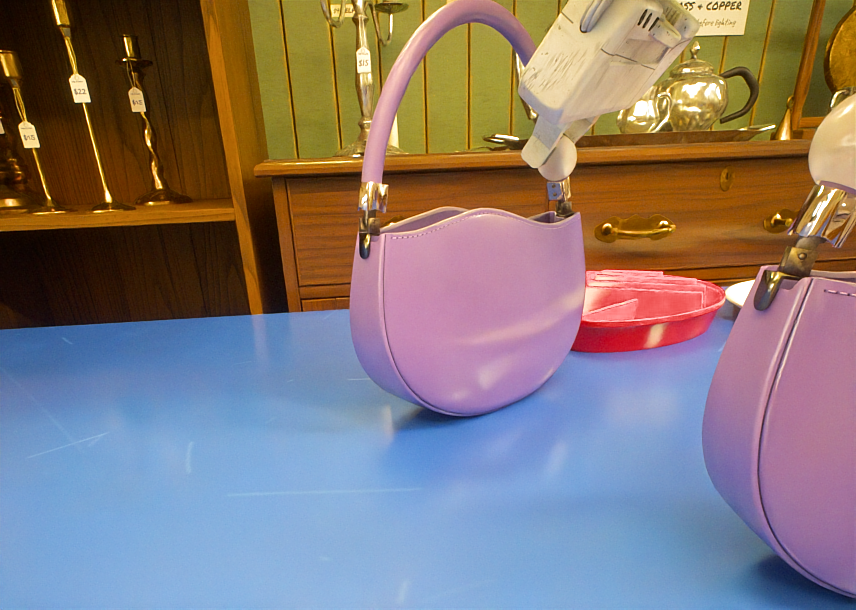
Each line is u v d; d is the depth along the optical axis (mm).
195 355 648
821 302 200
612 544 304
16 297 1136
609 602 264
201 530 330
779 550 239
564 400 488
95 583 290
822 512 224
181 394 535
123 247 1223
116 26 1063
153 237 1222
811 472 218
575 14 332
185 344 692
